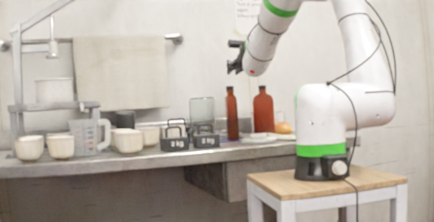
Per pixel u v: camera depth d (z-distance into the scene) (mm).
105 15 1981
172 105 2075
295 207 1017
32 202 1864
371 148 2430
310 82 2306
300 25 2293
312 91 1153
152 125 2006
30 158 1284
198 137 1542
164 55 1988
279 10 1357
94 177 1957
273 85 2238
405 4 2537
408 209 2526
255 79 2208
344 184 1065
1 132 1794
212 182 1621
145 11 2040
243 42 1937
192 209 2098
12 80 1845
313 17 2320
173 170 2072
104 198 1969
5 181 1827
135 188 2015
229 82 2165
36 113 1879
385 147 2463
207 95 2129
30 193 1862
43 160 1365
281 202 1009
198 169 1783
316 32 2324
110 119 1984
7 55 1838
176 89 2082
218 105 2146
